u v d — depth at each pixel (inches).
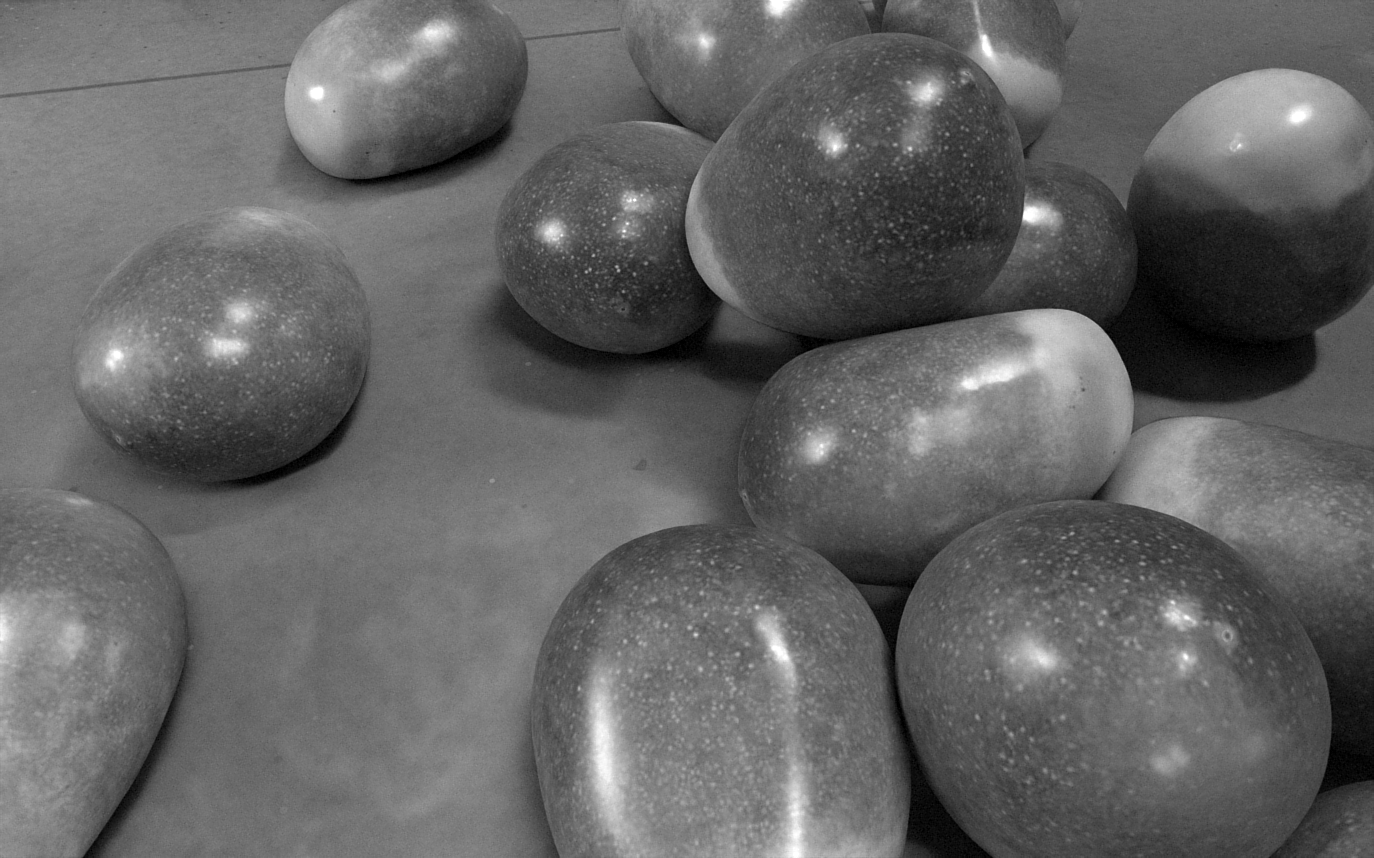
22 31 26.61
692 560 10.93
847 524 12.72
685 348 18.53
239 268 14.81
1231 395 17.91
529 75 25.41
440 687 13.77
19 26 26.80
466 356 18.30
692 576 10.75
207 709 13.50
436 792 12.77
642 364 18.22
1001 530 10.11
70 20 27.09
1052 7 22.04
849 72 13.00
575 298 16.06
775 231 13.91
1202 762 8.57
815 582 10.93
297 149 22.92
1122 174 22.73
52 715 10.78
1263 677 8.68
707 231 15.09
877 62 12.94
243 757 13.04
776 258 14.09
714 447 16.87
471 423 17.16
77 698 11.00
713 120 18.35
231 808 12.59
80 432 16.88
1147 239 17.45
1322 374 18.32
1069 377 12.67
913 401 12.54
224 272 14.69
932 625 9.97
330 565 15.12
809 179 13.12
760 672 10.11
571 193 16.02
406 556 15.25
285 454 15.29
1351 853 9.35
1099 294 15.95
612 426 17.16
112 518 12.44
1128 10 28.49
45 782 10.64
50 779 10.68
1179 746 8.57
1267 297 16.90
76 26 26.85
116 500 15.90
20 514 11.80
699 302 16.63
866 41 13.32
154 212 21.18
